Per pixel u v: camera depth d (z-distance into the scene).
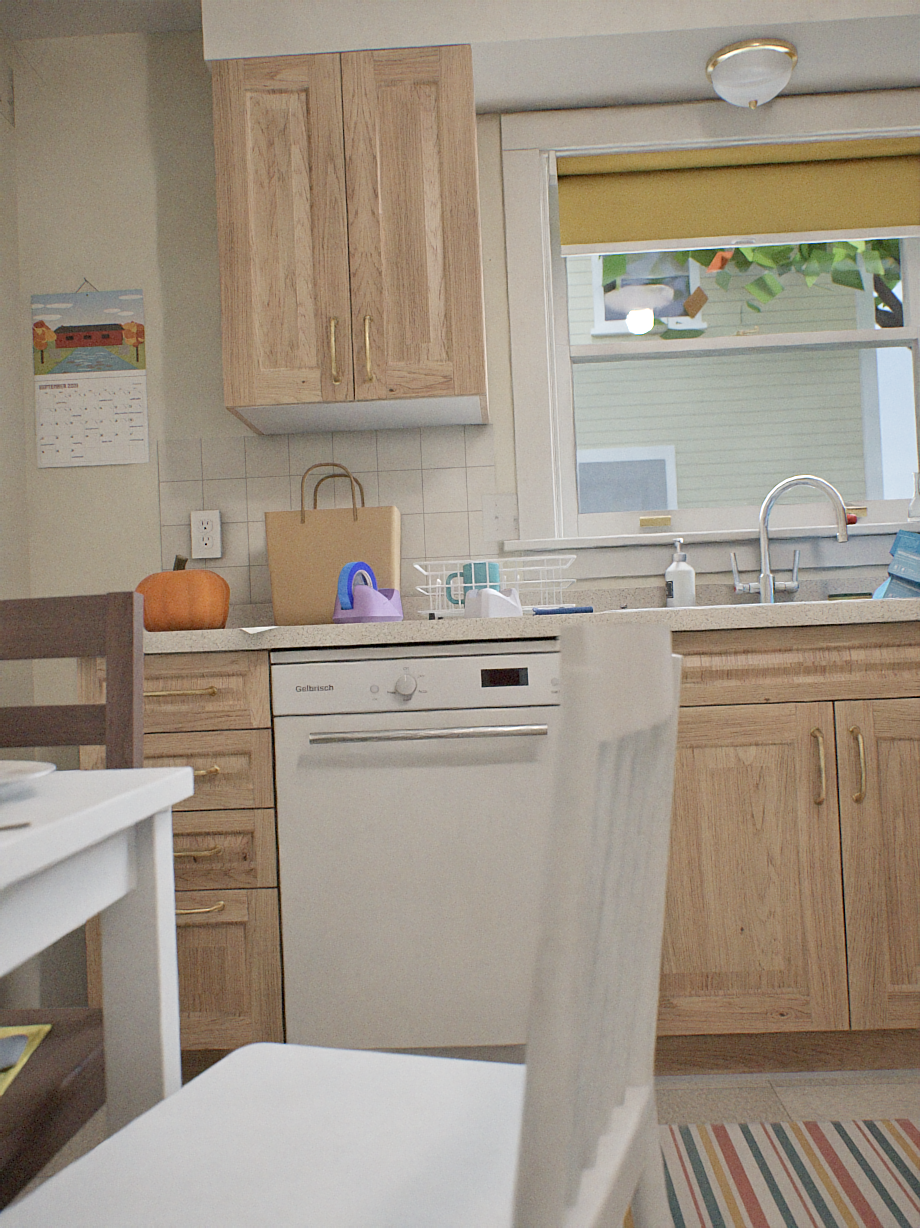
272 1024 2.242
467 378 2.508
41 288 2.906
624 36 2.525
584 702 0.725
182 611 2.496
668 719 1.032
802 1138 1.984
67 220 2.908
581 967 0.735
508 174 2.846
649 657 0.871
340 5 2.541
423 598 2.829
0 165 2.823
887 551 2.789
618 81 2.729
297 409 2.585
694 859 2.218
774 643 2.220
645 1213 1.073
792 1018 2.202
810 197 2.825
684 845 2.219
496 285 2.859
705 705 2.280
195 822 2.258
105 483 2.888
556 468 2.857
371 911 2.225
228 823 2.255
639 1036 1.078
